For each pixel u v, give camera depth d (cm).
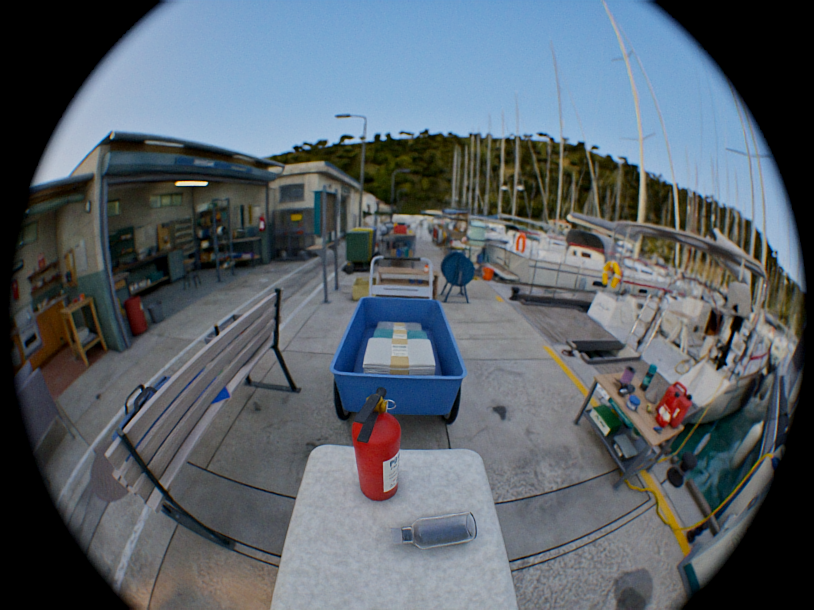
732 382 100.6
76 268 119.3
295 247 714.0
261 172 470.2
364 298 206.2
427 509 56.1
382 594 32.2
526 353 259.2
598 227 699.9
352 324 162.1
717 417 129.2
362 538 46.6
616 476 104.2
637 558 45.4
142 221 348.5
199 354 79.1
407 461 72.0
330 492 58.6
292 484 109.9
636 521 68.0
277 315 159.3
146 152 146.2
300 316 318.7
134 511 47.1
